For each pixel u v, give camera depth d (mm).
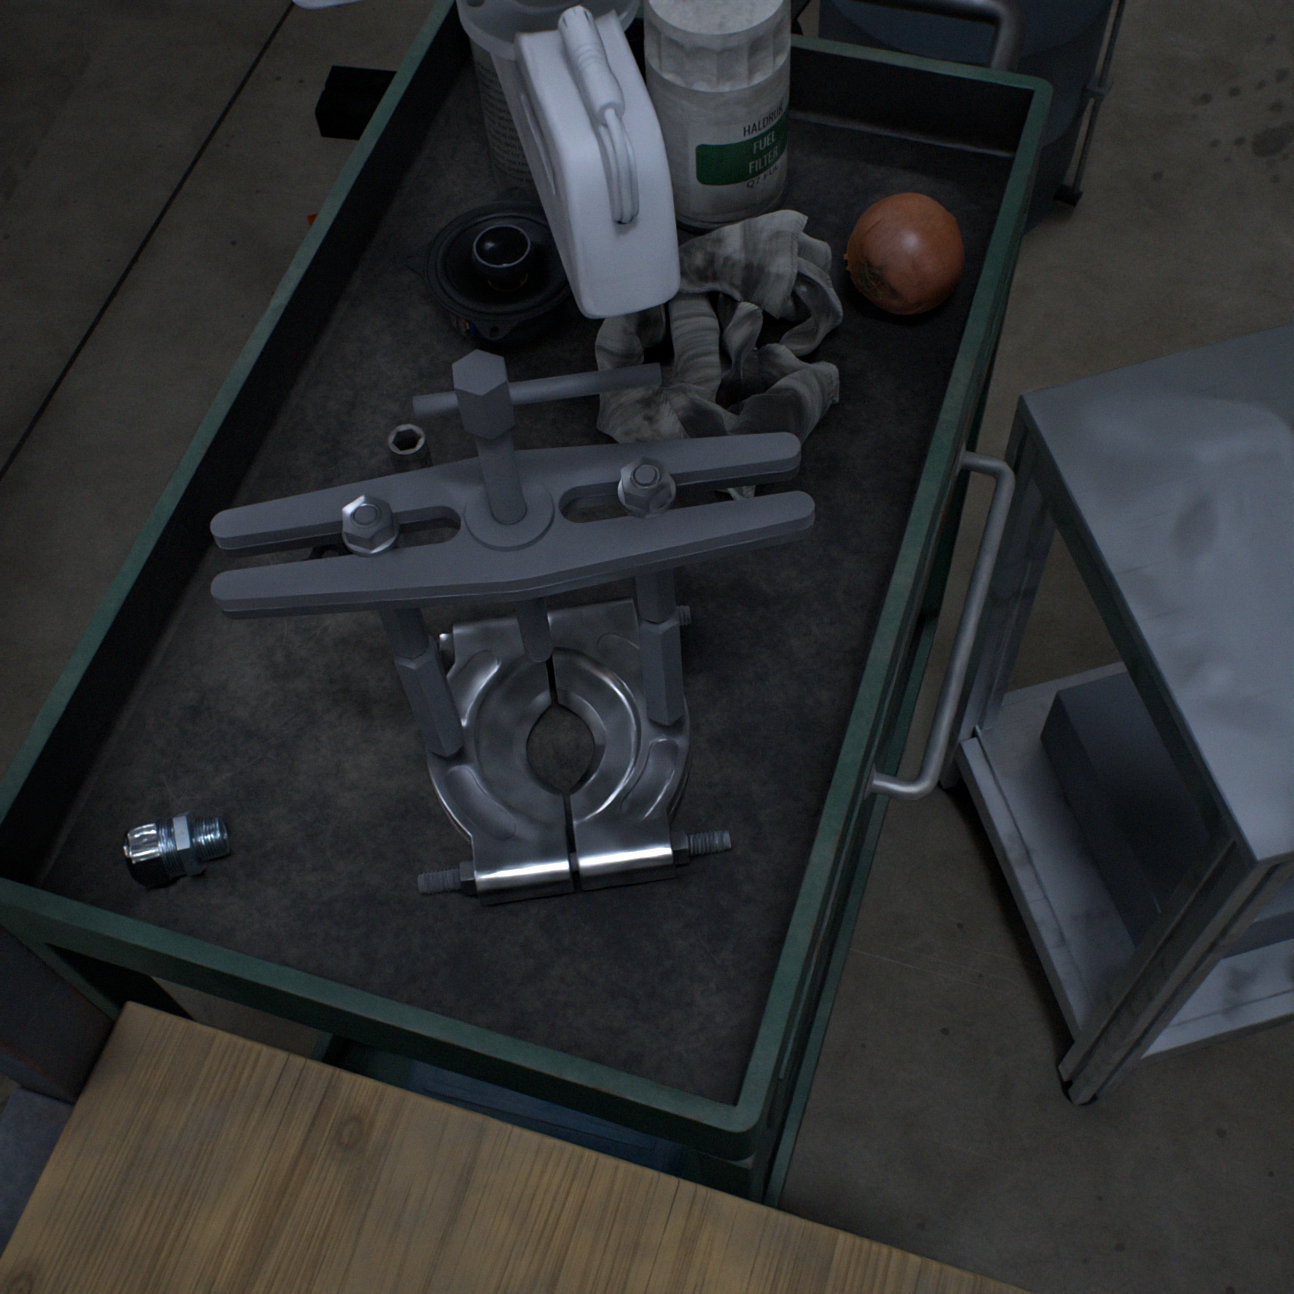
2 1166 762
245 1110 747
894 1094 1603
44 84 2379
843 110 1137
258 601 690
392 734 926
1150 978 1262
